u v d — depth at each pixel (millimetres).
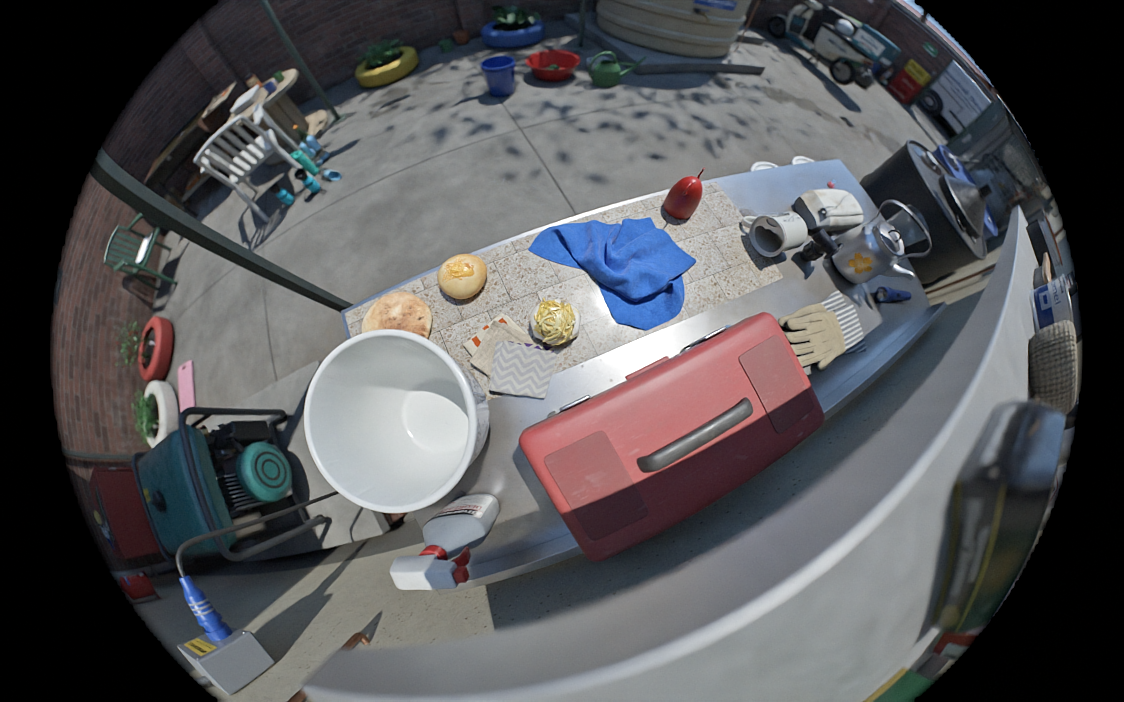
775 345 371
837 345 540
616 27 1741
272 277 681
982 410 60
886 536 53
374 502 307
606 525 326
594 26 1912
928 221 590
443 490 308
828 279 593
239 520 717
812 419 355
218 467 789
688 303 569
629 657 50
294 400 1072
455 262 522
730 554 76
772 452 347
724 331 402
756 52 2152
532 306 561
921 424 72
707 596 62
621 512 330
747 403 342
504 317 546
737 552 75
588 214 602
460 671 56
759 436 350
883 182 722
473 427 322
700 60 1828
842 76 1998
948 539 50
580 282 572
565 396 533
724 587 63
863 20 1543
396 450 459
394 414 492
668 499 335
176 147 892
